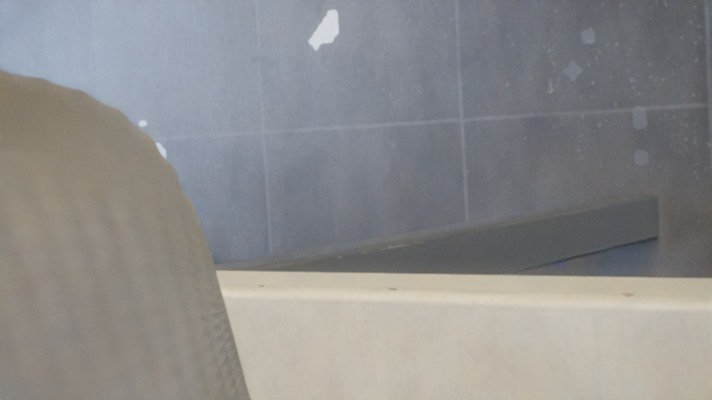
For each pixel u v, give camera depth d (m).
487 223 0.837
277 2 1.259
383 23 1.192
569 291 0.230
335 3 1.220
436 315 0.241
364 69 1.208
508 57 1.123
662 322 0.217
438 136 1.168
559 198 1.105
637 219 1.017
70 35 1.422
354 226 1.227
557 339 0.228
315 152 1.247
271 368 0.265
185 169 1.342
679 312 0.215
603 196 1.083
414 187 1.186
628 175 1.069
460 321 0.239
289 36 1.254
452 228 0.810
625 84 1.064
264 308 0.264
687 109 1.036
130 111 1.380
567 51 1.091
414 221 1.189
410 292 0.247
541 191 1.114
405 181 1.191
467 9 1.142
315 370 0.258
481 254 0.811
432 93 1.168
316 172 1.248
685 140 1.039
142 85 1.367
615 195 1.077
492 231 0.823
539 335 0.230
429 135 1.173
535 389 0.231
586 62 1.082
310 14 1.238
